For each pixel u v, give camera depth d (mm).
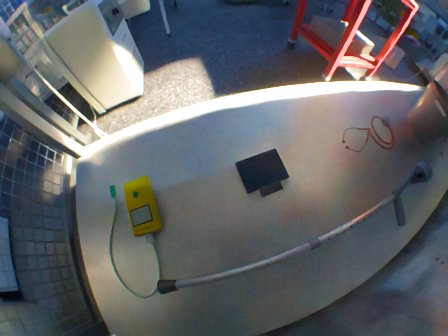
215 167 441
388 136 482
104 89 618
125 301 319
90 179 430
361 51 635
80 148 446
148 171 438
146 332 290
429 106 355
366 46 592
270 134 472
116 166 443
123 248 370
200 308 326
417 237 370
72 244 450
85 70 471
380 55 592
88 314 345
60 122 506
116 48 469
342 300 343
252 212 405
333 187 422
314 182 427
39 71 506
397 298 201
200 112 497
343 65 658
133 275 348
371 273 335
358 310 260
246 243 381
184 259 368
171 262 364
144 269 355
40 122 257
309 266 358
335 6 1212
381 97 552
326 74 728
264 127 479
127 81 645
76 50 365
